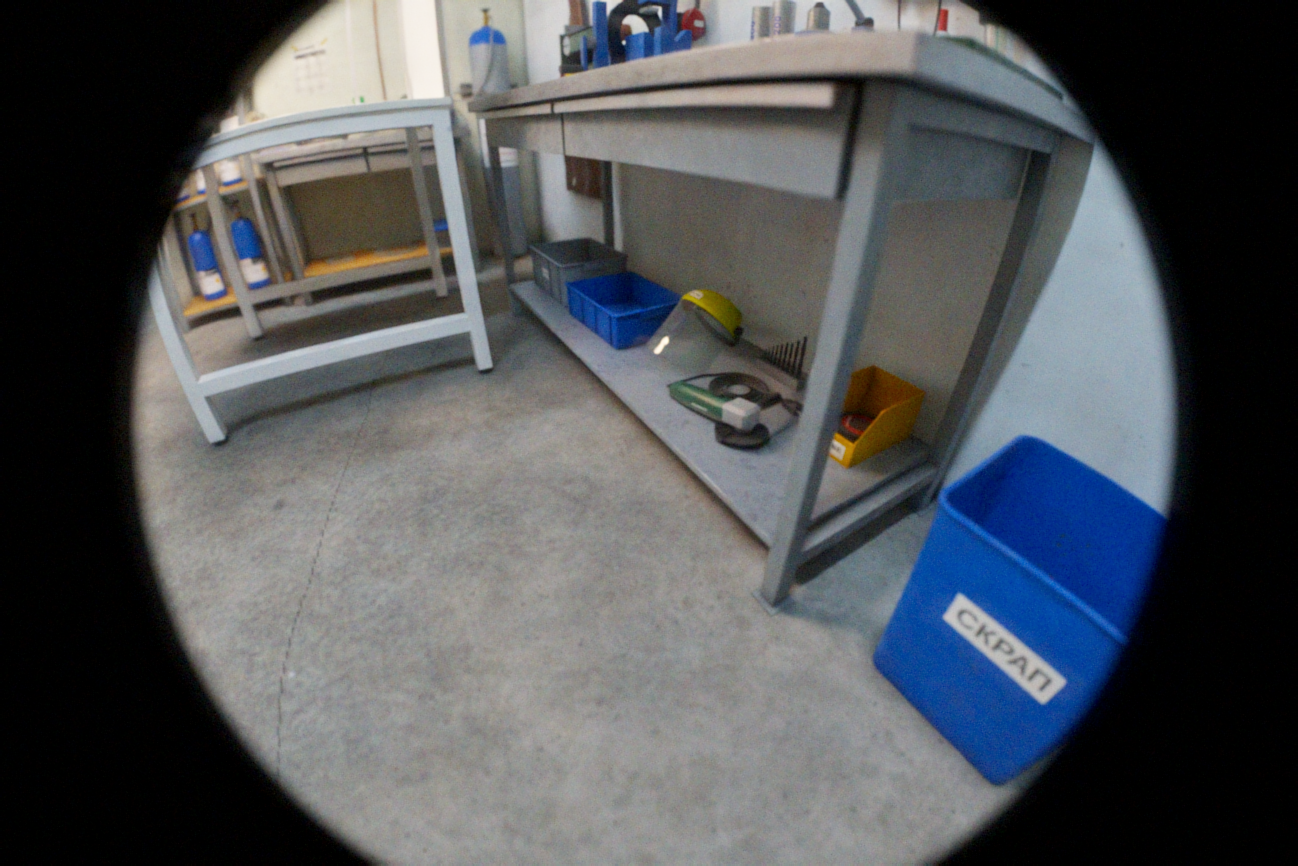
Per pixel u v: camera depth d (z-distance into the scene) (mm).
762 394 1249
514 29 2559
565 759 660
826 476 979
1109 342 731
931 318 1046
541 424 1411
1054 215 754
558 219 2942
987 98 431
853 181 491
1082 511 646
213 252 2125
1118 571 601
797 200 1287
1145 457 709
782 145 547
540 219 3247
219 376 1206
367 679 745
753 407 1042
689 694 751
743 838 571
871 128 451
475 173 2881
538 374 1678
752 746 679
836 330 574
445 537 1030
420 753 652
